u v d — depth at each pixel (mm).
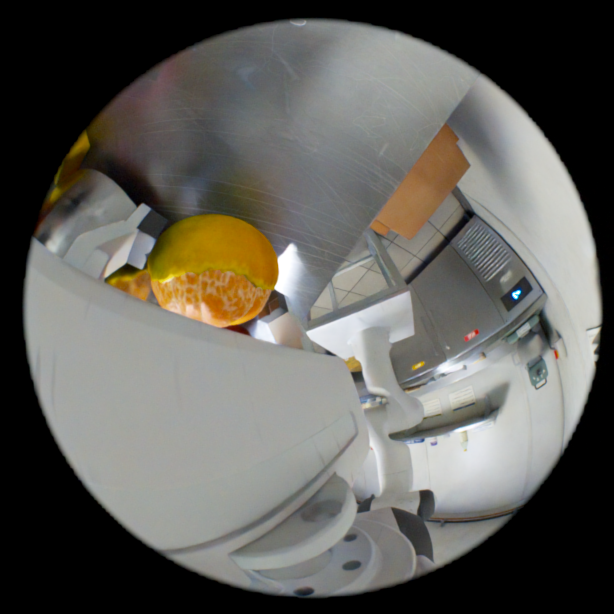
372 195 90
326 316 596
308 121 53
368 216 102
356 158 71
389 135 57
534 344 417
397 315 578
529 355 437
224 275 60
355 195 90
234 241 60
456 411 1126
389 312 555
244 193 82
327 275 145
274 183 81
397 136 57
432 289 1117
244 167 70
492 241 660
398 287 495
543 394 347
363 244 1158
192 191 73
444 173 274
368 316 561
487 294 709
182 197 74
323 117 51
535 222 174
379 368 548
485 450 652
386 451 374
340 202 94
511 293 550
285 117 50
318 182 83
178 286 54
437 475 943
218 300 62
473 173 350
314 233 111
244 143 58
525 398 515
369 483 1668
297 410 53
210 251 54
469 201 681
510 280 558
